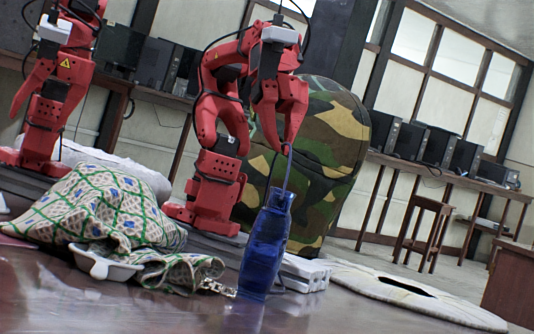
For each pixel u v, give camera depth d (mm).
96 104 9380
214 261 1545
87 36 1699
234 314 1445
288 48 1753
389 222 13476
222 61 1811
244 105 10602
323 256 2328
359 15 5979
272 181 2175
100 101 9405
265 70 1683
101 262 1389
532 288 5822
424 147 12663
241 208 2192
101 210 1485
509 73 18619
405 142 12684
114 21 9296
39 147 1860
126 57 9175
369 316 1756
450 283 11602
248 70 1834
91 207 1454
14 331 1054
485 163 14467
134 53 9225
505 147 15214
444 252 14676
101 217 1486
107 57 9036
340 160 2195
